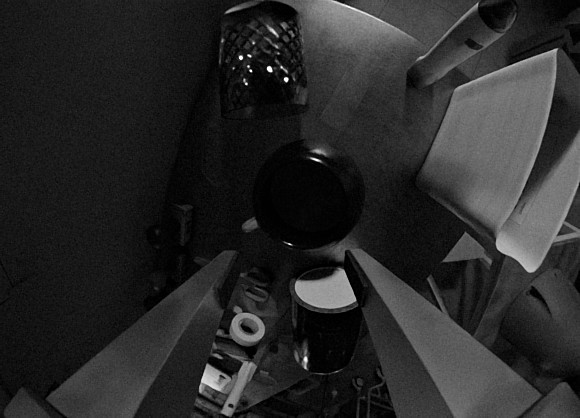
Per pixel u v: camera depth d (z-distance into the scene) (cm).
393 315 5.2
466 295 112.0
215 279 7.6
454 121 15.5
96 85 10.9
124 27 9.6
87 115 11.7
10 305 7.1
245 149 24.7
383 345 5.5
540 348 17.5
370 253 25.1
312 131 22.3
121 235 24.0
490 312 32.2
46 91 6.8
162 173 26.9
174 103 21.4
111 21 8.2
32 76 5.0
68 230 14.5
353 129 21.2
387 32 16.5
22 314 8.7
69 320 16.8
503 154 8.2
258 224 20.6
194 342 5.1
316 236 23.8
